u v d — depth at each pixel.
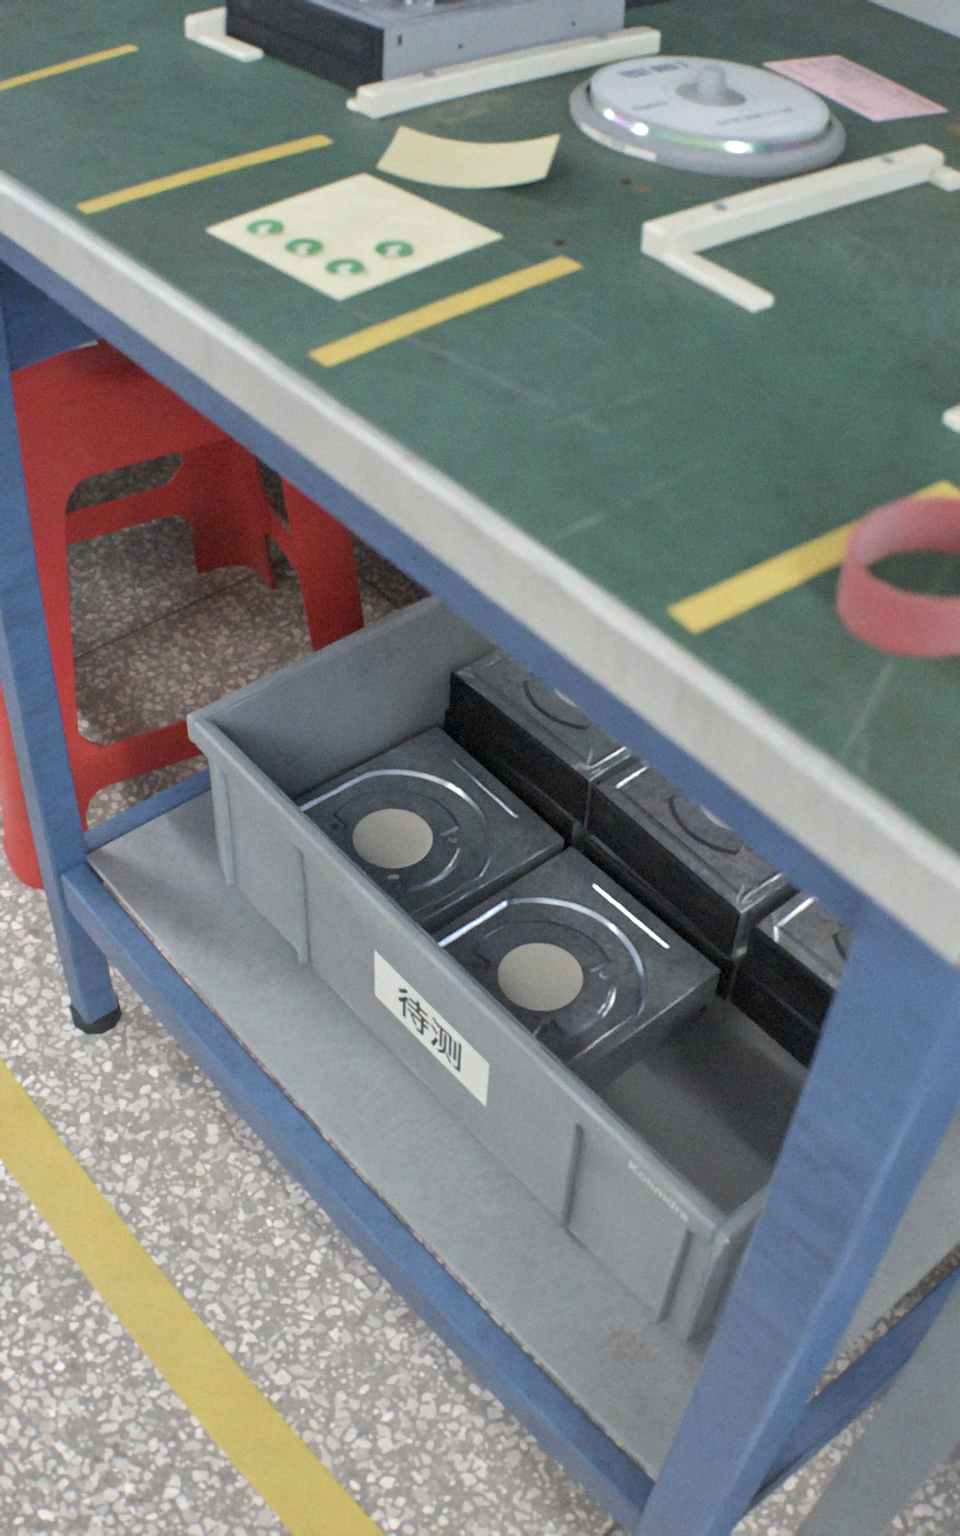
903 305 0.629
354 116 0.746
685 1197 0.823
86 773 1.358
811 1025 1.036
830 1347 0.641
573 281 0.624
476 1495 1.036
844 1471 0.708
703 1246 0.846
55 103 0.762
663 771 0.522
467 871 1.123
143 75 0.791
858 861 0.435
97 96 0.768
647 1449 0.867
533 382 0.565
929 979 0.447
